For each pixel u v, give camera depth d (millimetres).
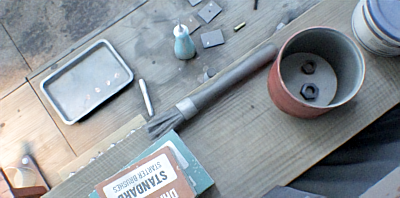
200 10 1340
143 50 1332
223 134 586
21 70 2315
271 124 585
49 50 2329
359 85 490
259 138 582
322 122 581
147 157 466
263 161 575
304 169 570
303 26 611
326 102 582
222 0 1351
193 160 512
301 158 573
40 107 1313
